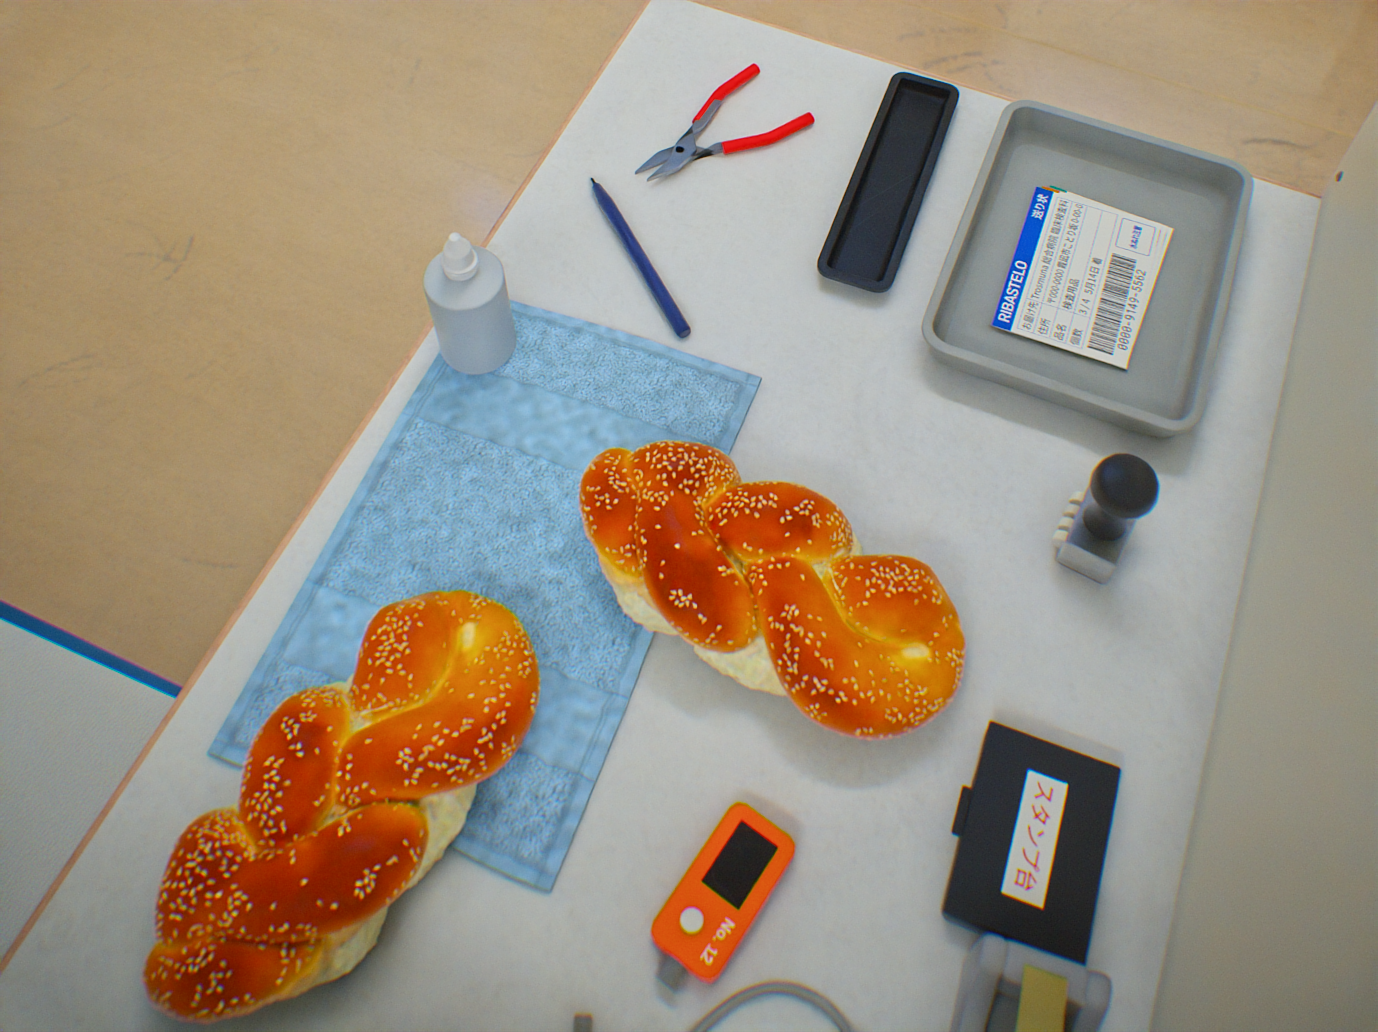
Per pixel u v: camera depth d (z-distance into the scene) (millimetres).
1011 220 916
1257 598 717
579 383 832
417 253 1872
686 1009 636
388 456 800
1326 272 833
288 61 2085
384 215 1911
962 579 765
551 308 869
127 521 1628
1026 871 660
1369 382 648
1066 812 677
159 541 1613
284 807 634
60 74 2059
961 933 657
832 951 651
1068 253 895
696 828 683
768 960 649
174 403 1725
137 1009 631
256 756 649
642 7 1036
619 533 727
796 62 1004
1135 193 932
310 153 1976
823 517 734
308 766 644
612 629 740
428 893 663
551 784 691
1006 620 751
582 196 924
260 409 1722
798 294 880
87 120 2005
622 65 999
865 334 862
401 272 1853
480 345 808
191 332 1789
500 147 1990
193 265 1853
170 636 1545
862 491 797
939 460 810
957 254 865
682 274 887
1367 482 594
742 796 693
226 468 1672
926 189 934
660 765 701
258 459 1680
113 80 2054
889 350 855
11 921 1003
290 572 760
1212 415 832
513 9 2162
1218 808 648
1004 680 731
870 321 868
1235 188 916
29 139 1981
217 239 1880
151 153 1970
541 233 905
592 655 731
